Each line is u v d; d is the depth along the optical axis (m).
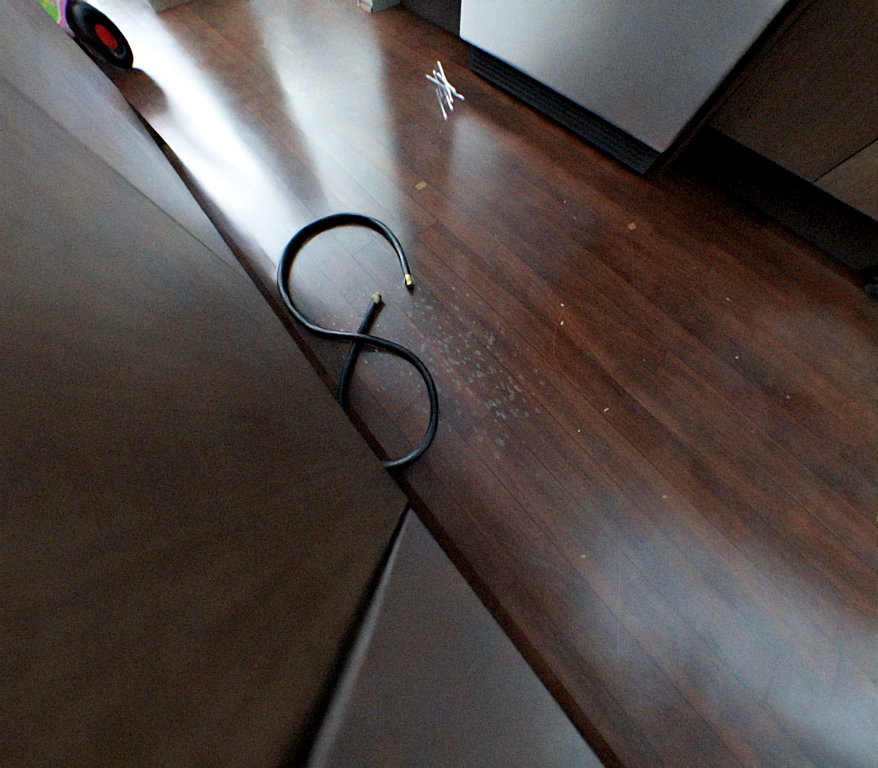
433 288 0.479
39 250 0.079
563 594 0.322
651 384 0.427
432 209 0.553
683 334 0.464
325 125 0.653
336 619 0.082
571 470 0.375
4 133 0.103
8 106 0.119
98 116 0.245
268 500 0.093
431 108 0.694
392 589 0.122
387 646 0.092
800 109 0.438
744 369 0.443
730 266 0.528
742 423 0.408
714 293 0.501
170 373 0.094
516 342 0.446
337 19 0.887
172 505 0.063
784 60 0.421
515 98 0.728
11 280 0.065
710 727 0.281
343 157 0.608
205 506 0.070
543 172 0.611
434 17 0.882
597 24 0.475
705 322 0.475
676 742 0.276
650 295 0.492
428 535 0.234
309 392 0.229
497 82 0.725
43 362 0.059
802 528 0.356
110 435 0.061
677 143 0.680
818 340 0.471
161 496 0.062
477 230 0.535
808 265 0.539
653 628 0.312
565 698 0.287
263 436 0.119
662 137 0.508
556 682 0.292
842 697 0.292
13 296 0.063
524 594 0.321
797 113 0.443
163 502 0.061
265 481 0.099
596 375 0.429
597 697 0.288
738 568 0.337
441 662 0.113
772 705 0.289
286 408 0.163
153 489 0.061
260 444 0.113
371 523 0.153
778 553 0.344
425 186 0.578
